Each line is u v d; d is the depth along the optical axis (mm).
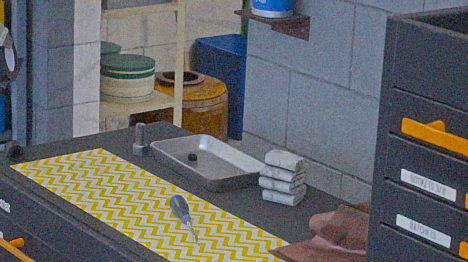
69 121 3964
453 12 1555
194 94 4733
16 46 3854
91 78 3973
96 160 2462
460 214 1458
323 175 2900
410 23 1474
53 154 2487
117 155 2501
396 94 1511
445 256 1488
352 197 2832
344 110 2807
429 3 2549
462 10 1568
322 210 2261
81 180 2347
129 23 5491
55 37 3842
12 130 3965
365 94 2744
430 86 1464
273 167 2273
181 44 4378
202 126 4745
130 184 2340
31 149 2510
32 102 3965
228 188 2326
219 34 5844
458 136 1441
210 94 4758
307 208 2267
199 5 5718
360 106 2763
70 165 2426
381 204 1569
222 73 5603
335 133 2843
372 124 2742
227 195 2312
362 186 2800
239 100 5556
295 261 2022
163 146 2496
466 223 1452
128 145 2566
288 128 2973
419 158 1497
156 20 5582
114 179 2362
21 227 2321
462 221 1457
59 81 3897
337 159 2852
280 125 2995
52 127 3928
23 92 3916
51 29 3824
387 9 2648
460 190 1452
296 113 2941
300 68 2904
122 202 2247
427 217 1502
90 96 3991
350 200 2839
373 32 2693
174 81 4777
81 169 2407
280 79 2968
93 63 3962
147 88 4408
